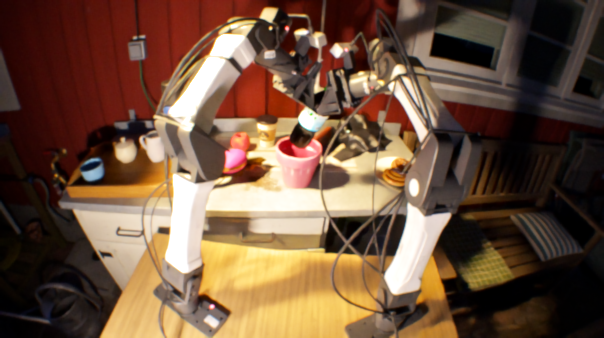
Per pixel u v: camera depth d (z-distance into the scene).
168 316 0.549
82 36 0.872
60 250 1.460
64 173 1.232
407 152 1.124
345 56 0.601
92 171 0.752
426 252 0.440
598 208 1.980
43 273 1.282
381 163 1.002
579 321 1.153
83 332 0.989
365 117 1.164
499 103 1.201
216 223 0.818
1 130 1.004
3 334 0.904
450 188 0.381
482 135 1.319
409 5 0.931
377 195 0.869
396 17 0.969
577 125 1.330
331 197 0.849
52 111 1.029
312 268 0.712
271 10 0.513
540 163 1.379
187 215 0.471
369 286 0.667
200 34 0.958
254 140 1.118
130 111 1.090
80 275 1.307
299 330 0.558
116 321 0.508
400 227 1.124
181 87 0.813
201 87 0.419
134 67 0.988
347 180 0.929
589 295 1.301
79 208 0.731
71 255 1.382
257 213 0.787
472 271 1.085
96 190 0.738
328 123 1.193
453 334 0.536
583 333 0.725
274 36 0.498
